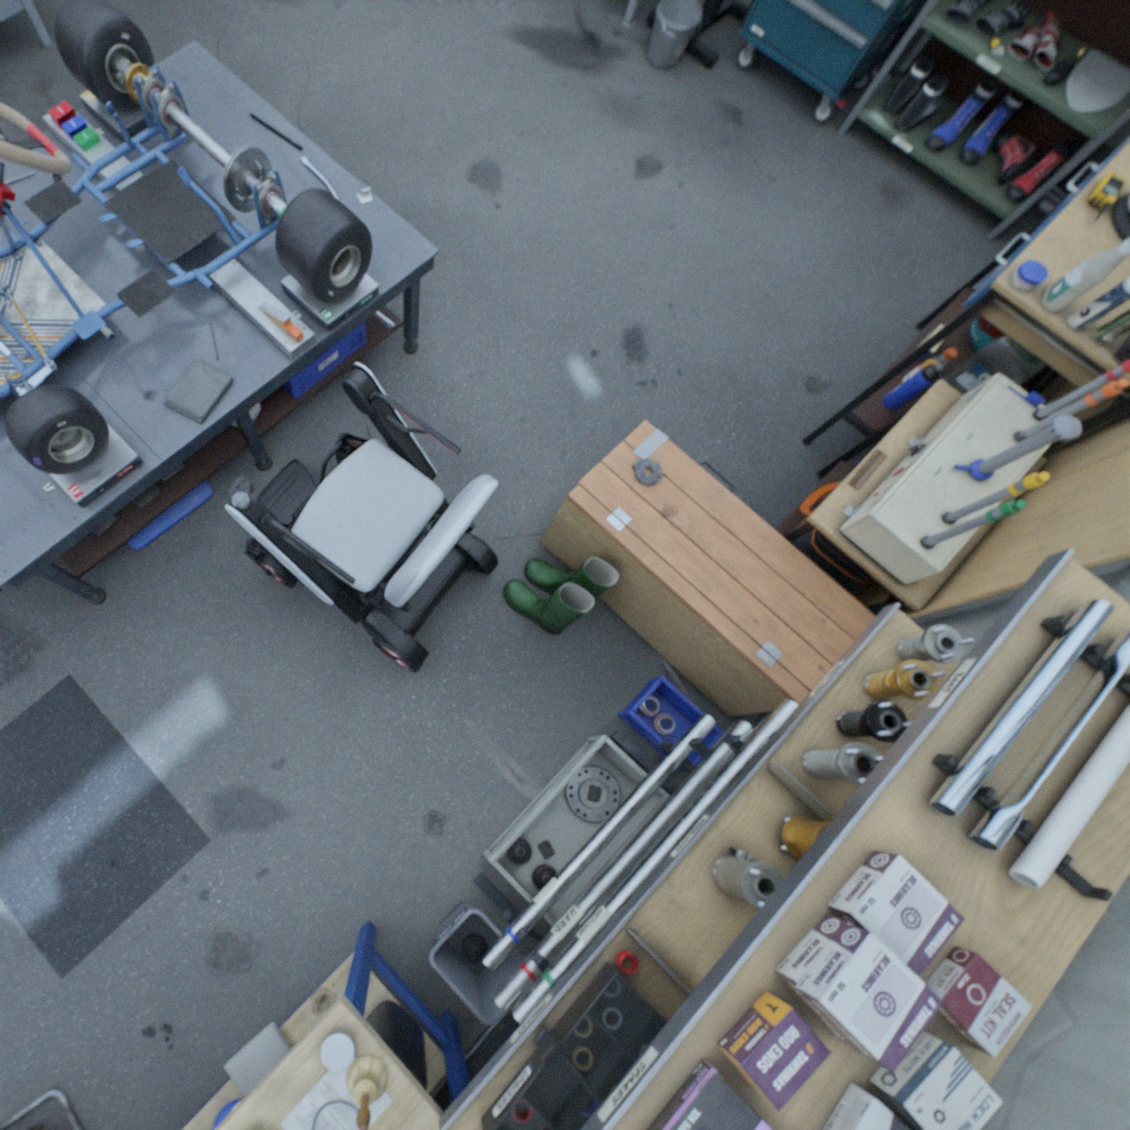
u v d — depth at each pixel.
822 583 1.860
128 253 2.089
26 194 2.139
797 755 1.062
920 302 2.687
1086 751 0.776
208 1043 1.898
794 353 2.601
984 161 2.745
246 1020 1.917
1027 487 1.422
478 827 2.081
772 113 2.942
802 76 2.811
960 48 2.442
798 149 2.889
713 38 3.057
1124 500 1.376
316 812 2.078
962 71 2.745
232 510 1.547
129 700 2.154
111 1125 1.837
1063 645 0.777
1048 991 0.705
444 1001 1.946
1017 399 1.740
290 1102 1.098
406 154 2.812
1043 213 2.835
